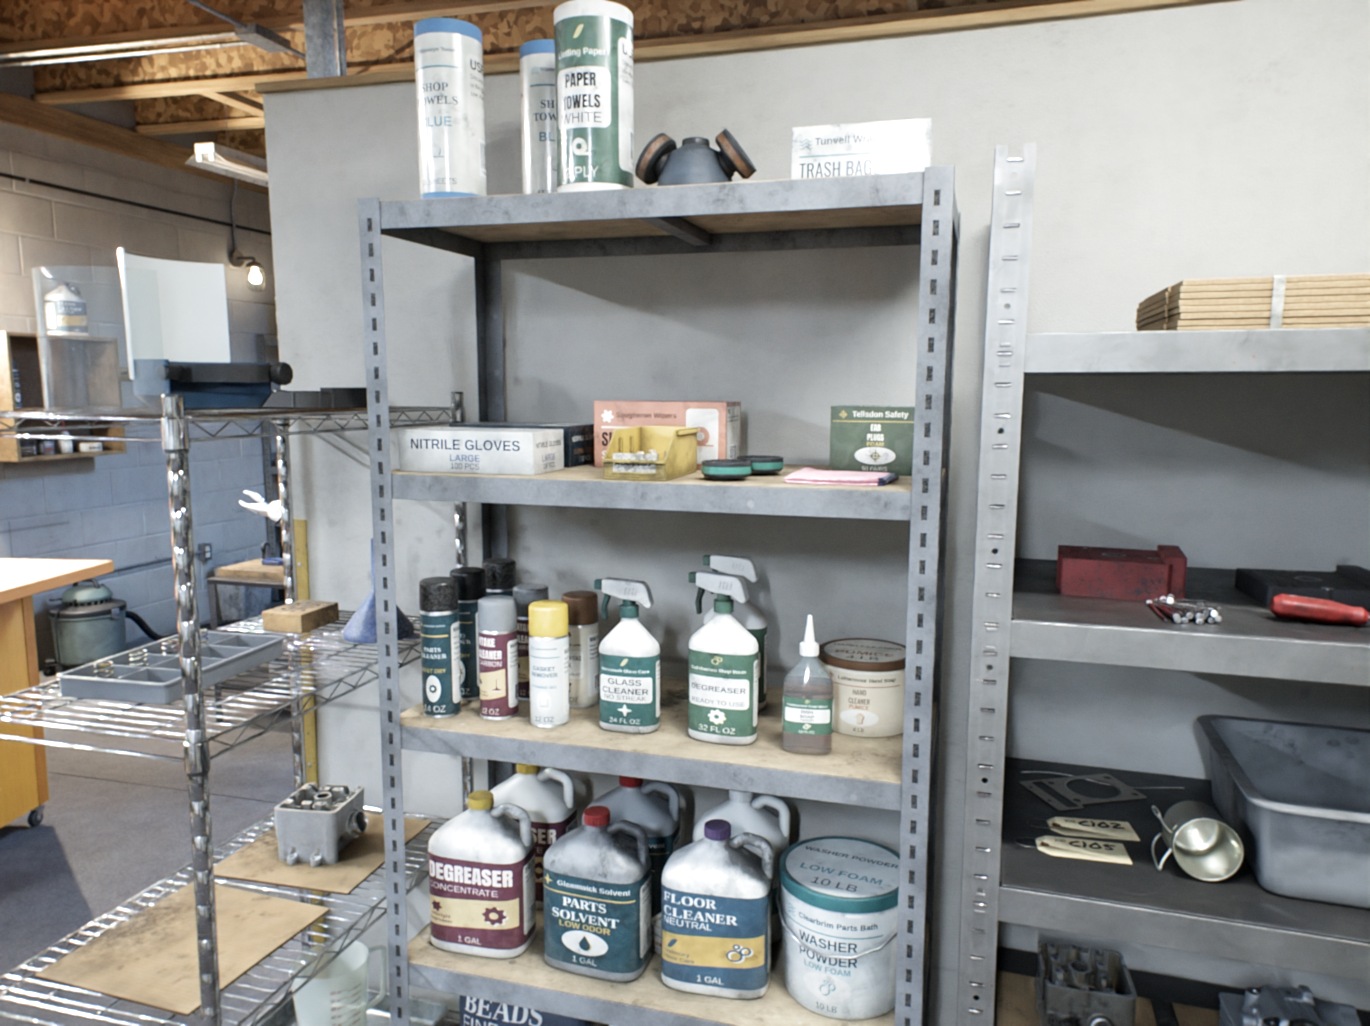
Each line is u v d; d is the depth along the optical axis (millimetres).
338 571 2136
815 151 1521
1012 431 1217
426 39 1539
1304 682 1624
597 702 1752
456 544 1989
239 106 5049
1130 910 1257
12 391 4768
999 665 1259
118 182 5548
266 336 6703
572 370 1918
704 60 1767
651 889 1690
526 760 1584
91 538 5468
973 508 1736
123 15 4144
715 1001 1597
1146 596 1366
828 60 1707
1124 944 1762
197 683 1323
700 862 1597
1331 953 1197
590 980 1651
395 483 1586
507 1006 1842
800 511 1401
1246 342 1135
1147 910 1251
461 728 1628
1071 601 1359
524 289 1925
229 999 2455
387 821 1674
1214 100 1552
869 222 1652
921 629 1371
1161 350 1161
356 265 2024
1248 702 1652
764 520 1848
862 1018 1552
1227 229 1570
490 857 1684
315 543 2143
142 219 5712
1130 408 1643
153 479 5850
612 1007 1598
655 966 1690
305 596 2167
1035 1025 1575
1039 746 1758
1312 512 1588
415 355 2013
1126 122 1590
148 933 1656
